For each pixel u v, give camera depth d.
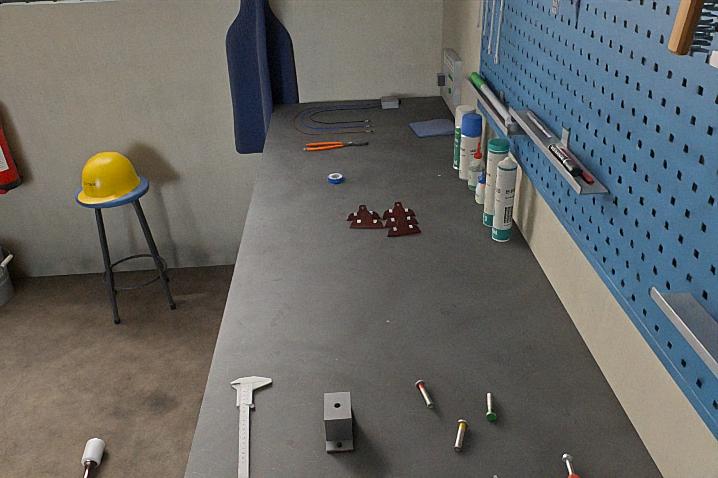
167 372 2.397
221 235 2.997
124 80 2.583
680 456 0.868
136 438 2.108
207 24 2.489
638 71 0.881
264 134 2.692
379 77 2.646
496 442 0.987
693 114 0.751
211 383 1.129
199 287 2.914
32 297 2.888
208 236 2.996
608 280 1.022
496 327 1.244
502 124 1.433
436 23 2.544
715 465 0.784
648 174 0.870
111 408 2.237
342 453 0.978
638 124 0.890
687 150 0.804
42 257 2.997
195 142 2.744
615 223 0.986
